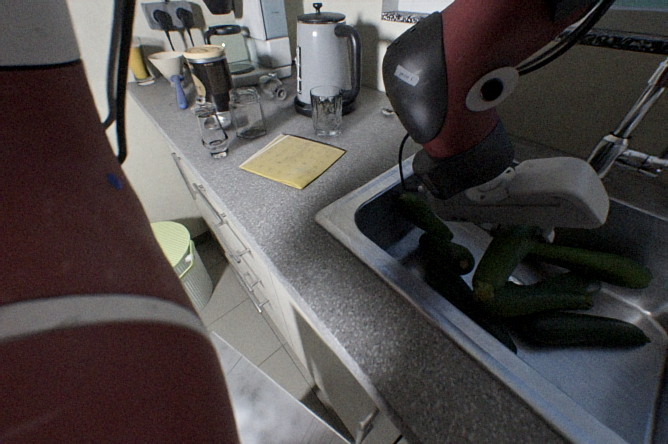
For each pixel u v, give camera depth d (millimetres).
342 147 589
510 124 621
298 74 682
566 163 277
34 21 109
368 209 459
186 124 692
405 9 758
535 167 299
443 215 426
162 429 68
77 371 66
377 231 518
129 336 81
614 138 435
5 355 62
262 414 350
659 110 442
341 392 612
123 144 180
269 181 497
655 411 364
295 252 370
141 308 93
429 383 251
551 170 282
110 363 71
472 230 624
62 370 65
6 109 107
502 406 237
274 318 983
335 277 339
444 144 280
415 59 236
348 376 487
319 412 957
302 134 639
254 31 876
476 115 257
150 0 920
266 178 505
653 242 427
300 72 670
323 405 973
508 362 261
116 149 1063
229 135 641
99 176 141
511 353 267
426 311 300
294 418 346
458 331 283
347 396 579
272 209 438
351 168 526
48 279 83
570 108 527
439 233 564
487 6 217
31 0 107
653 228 421
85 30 855
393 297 317
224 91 710
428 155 325
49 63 118
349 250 368
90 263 96
